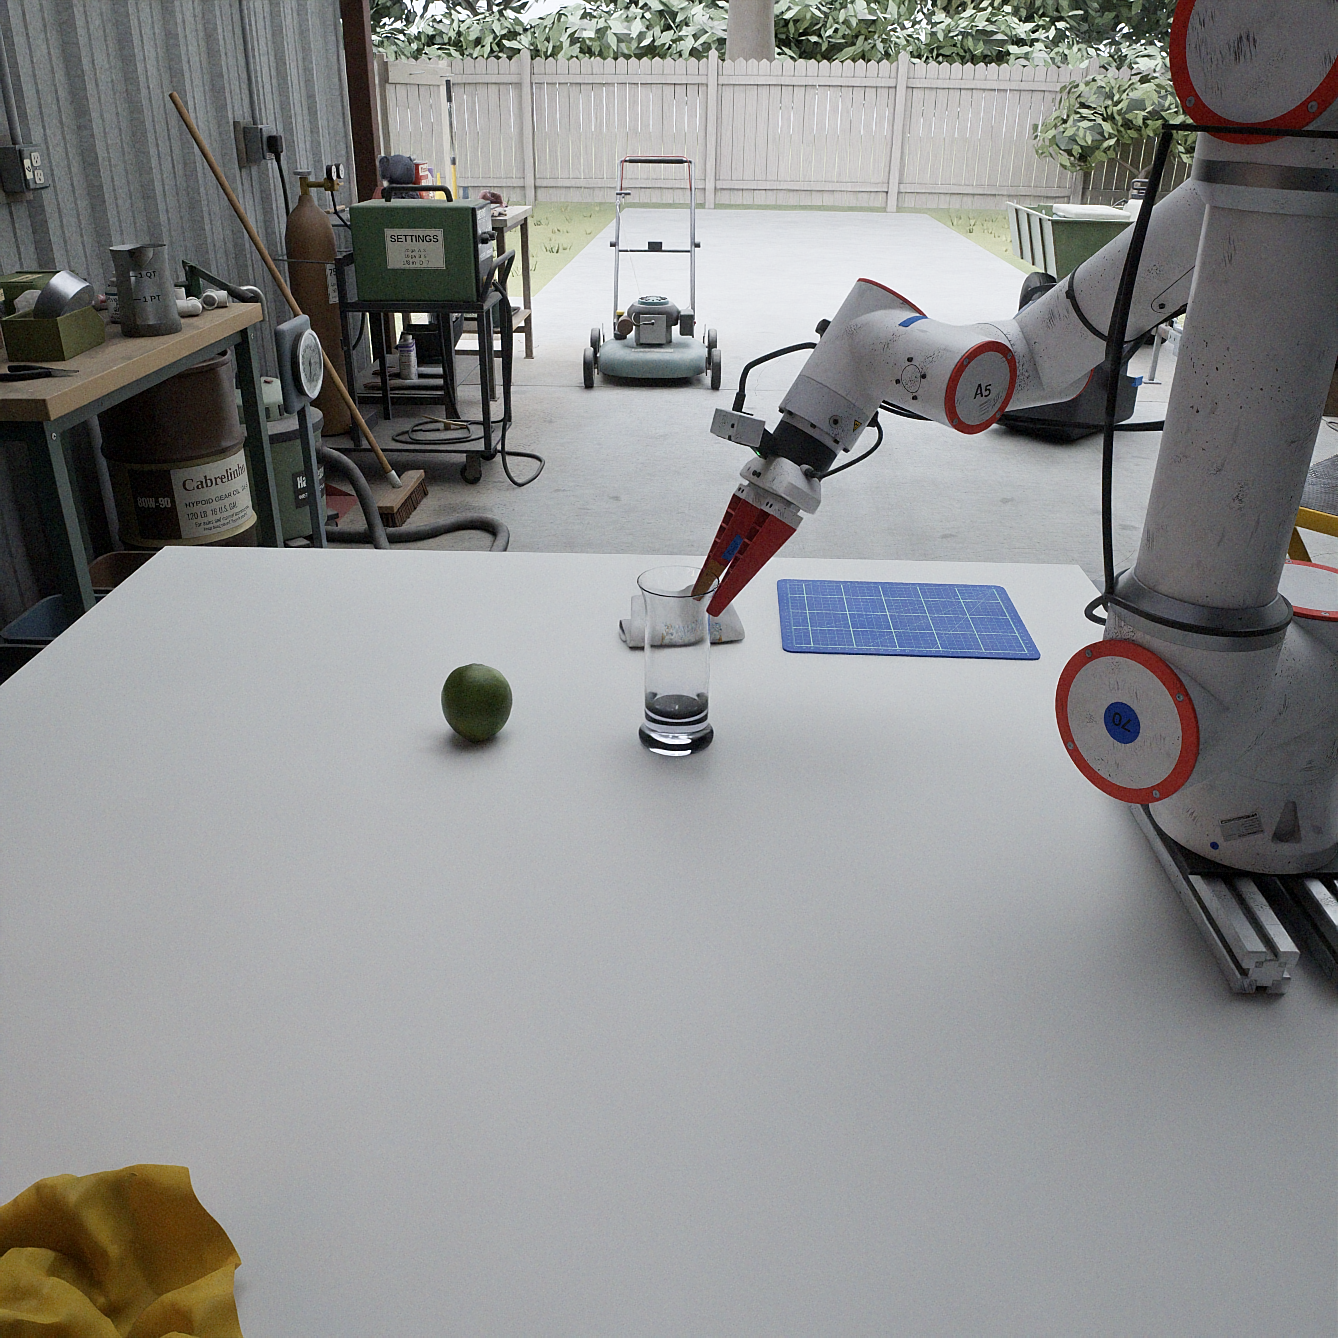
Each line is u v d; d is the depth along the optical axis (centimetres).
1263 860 87.5
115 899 91.2
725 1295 61.3
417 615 141.8
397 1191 67.0
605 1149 70.0
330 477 425.8
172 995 81.5
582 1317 60.0
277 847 98.0
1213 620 72.6
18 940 86.5
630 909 91.0
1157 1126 71.6
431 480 422.9
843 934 88.5
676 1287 61.7
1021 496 412.2
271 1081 74.5
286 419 333.8
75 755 111.1
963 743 114.8
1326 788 86.9
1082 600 147.9
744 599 147.1
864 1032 79.1
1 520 270.1
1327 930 84.1
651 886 93.7
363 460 445.8
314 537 308.7
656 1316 60.1
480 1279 62.0
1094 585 153.3
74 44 286.2
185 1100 72.9
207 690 123.6
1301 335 64.9
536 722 118.0
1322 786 86.6
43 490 185.6
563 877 94.7
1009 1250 63.7
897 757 112.3
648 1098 73.7
